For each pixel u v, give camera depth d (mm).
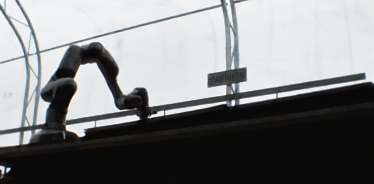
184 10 7563
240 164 2057
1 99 9318
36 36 8905
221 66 7106
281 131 1849
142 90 3103
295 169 2278
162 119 2091
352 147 1848
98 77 8220
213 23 7347
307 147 1937
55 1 8437
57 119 2609
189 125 2168
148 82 7668
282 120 1792
